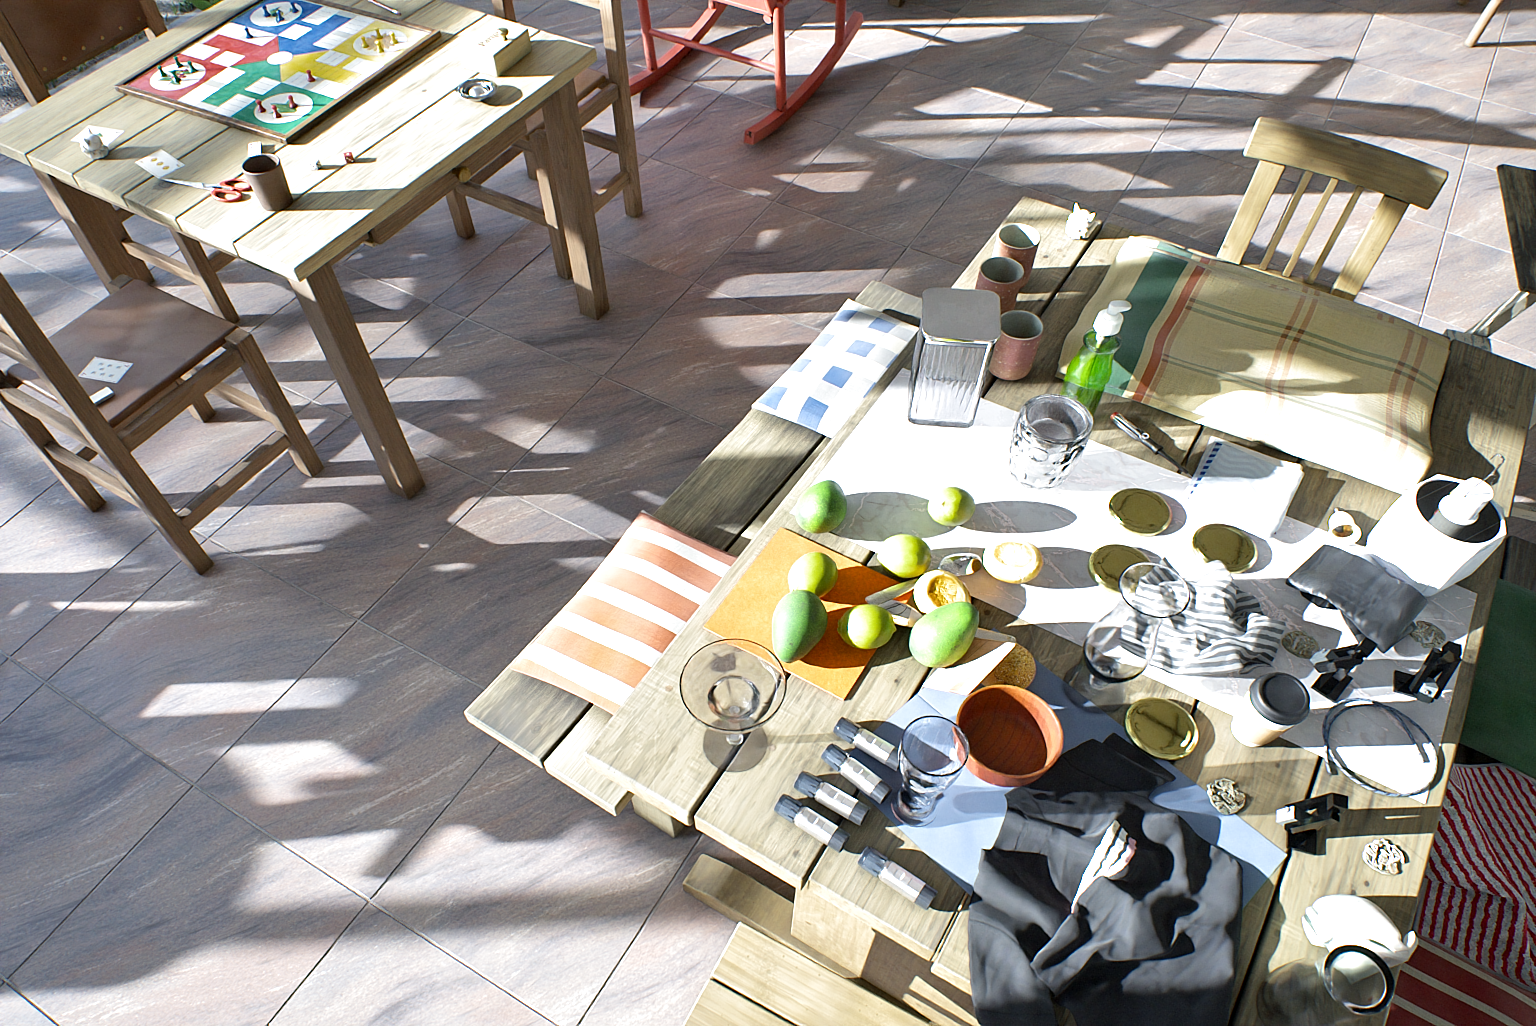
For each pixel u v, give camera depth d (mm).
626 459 2546
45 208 3165
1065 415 1448
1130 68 3639
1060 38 3762
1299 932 1122
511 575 2334
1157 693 1299
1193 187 3215
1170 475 1514
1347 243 3052
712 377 2720
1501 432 1567
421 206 2088
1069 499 1487
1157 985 1087
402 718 2120
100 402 2039
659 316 2864
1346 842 1183
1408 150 3353
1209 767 1239
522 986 1810
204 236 1909
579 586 2316
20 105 3528
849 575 1404
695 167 3284
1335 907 1090
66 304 2893
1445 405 1601
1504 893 1421
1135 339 1600
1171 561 1421
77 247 3046
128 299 2227
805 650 1291
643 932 1863
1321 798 1138
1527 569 1799
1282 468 1497
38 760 2063
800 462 1956
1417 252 3031
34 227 3108
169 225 1950
